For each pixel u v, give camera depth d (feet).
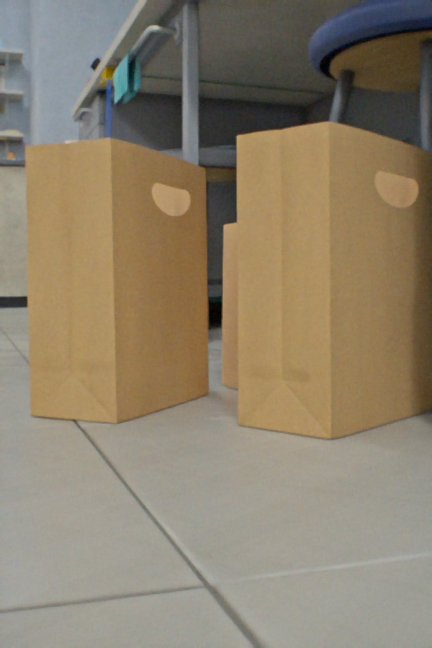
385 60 3.286
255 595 1.072
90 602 1.049
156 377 2.635
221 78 7.198
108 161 2.371
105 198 2.383
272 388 2.307
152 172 2.573
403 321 2.470
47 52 14.739
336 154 2.146
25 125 16.762
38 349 2.517
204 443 2.117
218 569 1.175
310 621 0.987
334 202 2.146
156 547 1.275
